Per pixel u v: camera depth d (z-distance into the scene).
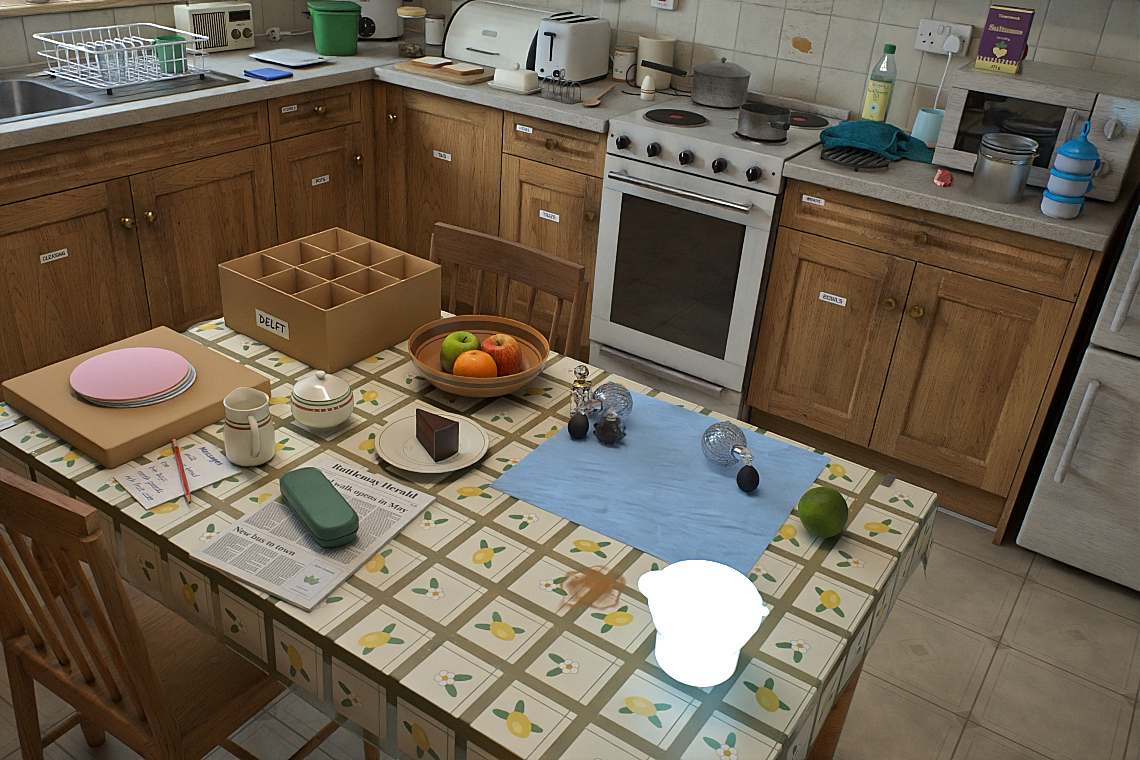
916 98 2.943
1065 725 2.137
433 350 1.793
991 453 2.608
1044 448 3.125
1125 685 2.257
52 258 2.595
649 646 1.207
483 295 3.430
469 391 1.646
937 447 2.690
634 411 1.703
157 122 2.721
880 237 2.560
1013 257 2.393
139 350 1.670
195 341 1.821
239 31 3.323
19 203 2.473
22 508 1.202
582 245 3.109
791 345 2.828
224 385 1.618
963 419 2.617
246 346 1.818
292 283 1.856
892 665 2.262
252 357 1.786
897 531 1.448
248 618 1.265
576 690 1.133
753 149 2.660
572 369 1.825
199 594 1.317
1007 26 2.455
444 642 1.189
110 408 1.532
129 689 1.371
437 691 1.117
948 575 2.567
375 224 3.596
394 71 3.235
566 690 1.132
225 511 1.384
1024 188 2.399
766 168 2.638
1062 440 2.459
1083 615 2.463
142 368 1.617
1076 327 2.370
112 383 1.568
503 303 2.068
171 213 2.856
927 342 2.598
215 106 2.813
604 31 3.255
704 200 2.703
